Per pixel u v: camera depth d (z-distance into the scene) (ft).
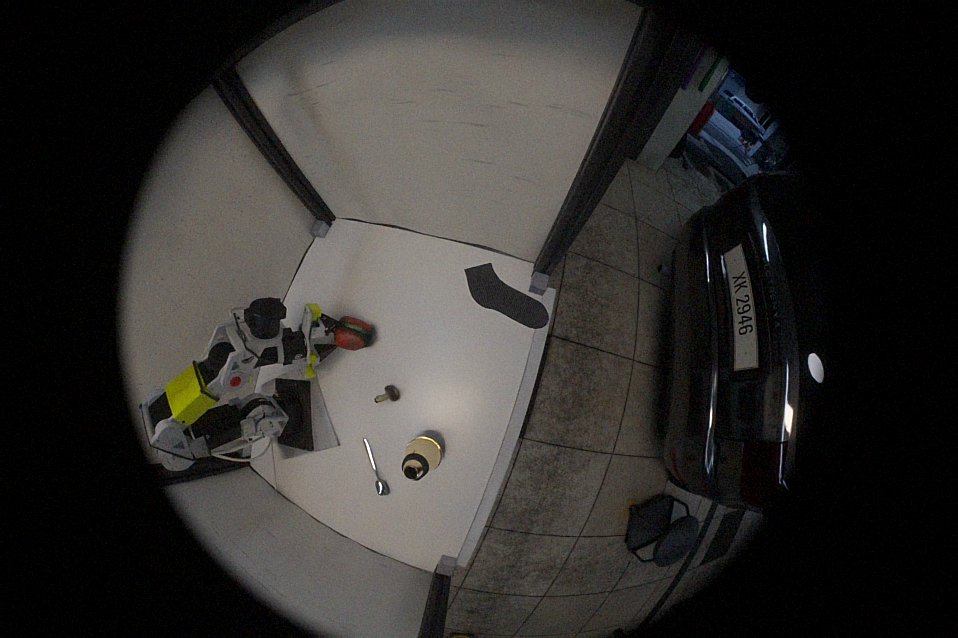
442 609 0.661
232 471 1.037
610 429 3.616
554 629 1.918
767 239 1.234
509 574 2.717
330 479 1.319
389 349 1.630
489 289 1.744
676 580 1.935
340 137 1.015
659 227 4.979
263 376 1.537
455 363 1.604
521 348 1.633
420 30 0.417
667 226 5.011
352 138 1.025
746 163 8.127
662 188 5.509
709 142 7.763
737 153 8.426
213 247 0.892
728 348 1.723
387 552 1.140
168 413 0.358
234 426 0.772
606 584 2.380
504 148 0.935
